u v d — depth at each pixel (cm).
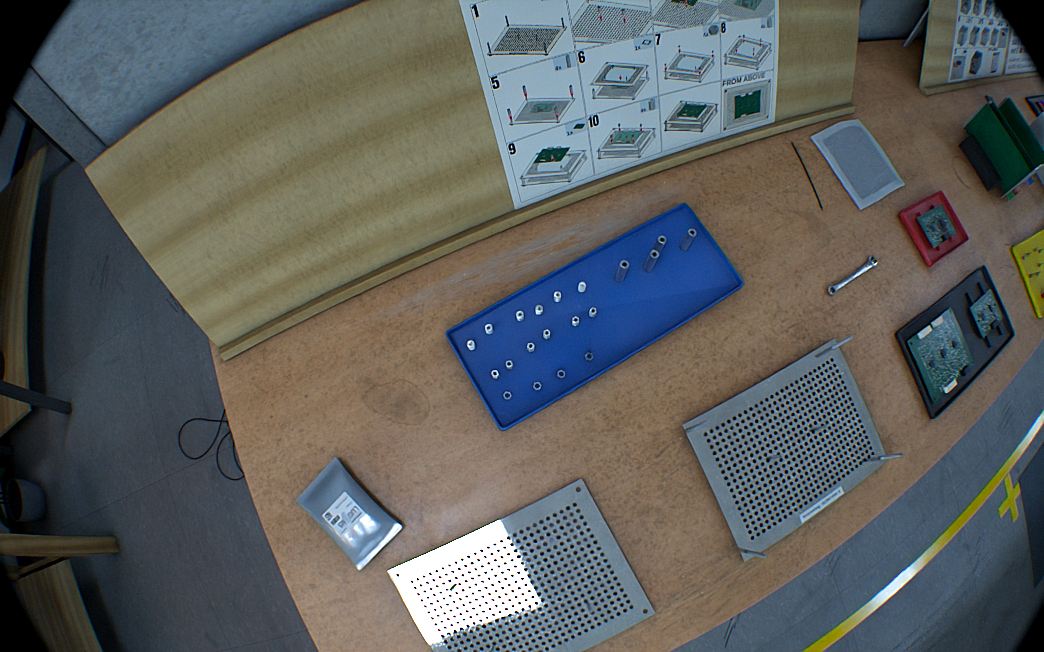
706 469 55.7
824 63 62.2
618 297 61.8
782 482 56.0
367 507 54.1
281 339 61.2
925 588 125.4
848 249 63.9
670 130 63.2
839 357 58.8
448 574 54.0
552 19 46.9
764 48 57.4
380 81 45.6
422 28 43.1
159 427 143.3
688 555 54.2
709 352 60.2
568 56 50.9
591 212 65.1
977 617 118.9
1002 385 58.1
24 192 149.7
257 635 126.2
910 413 57.6
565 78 52.8
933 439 56.5
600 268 62.7
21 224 144.3
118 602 125.3
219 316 56.5
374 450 57.6
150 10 28.1
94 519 133.4
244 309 57.6
